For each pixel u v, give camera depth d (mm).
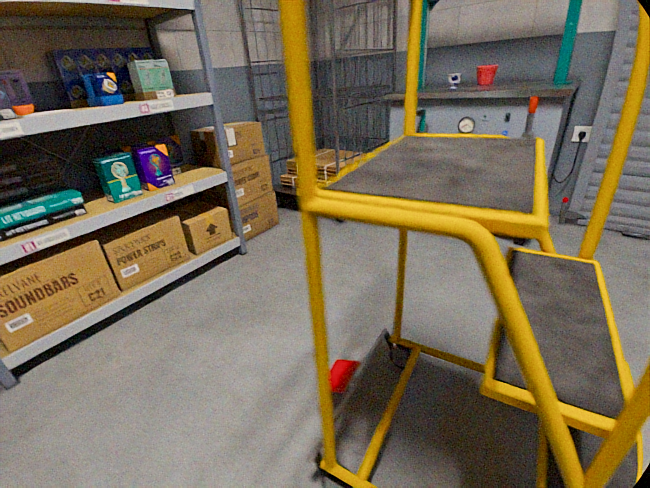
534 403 388
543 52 1746
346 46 2438
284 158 2663
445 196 396
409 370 959
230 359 1223
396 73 2288
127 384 1157
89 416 1051
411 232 2002
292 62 361
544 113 1435
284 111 2539
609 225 1793
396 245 1877
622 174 1695
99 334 1412
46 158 1320
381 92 2412
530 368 364
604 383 418
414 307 1388
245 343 1291
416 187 433
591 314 531
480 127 1621
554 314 540
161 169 1526
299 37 350
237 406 1041
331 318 1377
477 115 1608
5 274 1126
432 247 1819
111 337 1389
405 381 927
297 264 1790
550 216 2021
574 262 665
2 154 1350
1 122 1004
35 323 1214
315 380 1105
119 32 1572
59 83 1367
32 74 1364
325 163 2297
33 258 1221
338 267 1726
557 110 1402
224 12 1965
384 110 2454
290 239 2066
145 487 846
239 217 1849
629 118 551
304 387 1084
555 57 1723
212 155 1876
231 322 1411
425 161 541
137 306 1573
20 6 1145
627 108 548
